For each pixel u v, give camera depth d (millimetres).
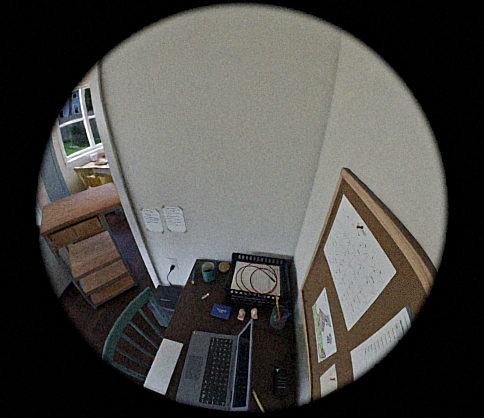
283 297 883
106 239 1719
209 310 933
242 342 712
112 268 1680
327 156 686
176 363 706
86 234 1269
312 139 749
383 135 341
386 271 287
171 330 831
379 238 321
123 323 759
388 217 290
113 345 673
